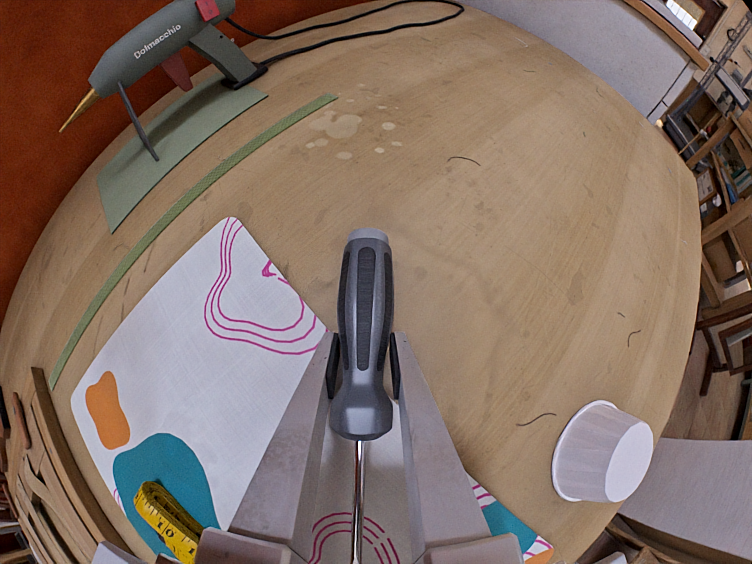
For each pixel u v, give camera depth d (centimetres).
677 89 14.5
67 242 17.4
